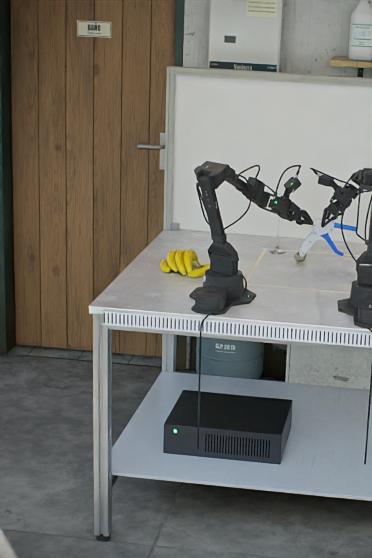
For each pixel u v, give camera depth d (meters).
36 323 5.445
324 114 4.311
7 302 5.331
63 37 5.032
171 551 3.701
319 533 3.872
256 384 4.537
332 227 3.888
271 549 3.750
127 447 3.900
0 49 4.957
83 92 5.095
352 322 3.469
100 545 3.710
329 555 3.732
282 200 3.748
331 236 4.445
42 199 5.261
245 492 4.139
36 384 5.037
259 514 3.981
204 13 4.834
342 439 4.064
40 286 5.391
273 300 3.645
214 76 4.285
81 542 3.721
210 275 3.589
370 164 4.346
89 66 5.058
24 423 4.621
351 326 3.430
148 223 5.243
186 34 4.868
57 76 5.086
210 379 4.563
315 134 4.337
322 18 4.791
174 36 4.982
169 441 3.855
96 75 5.067
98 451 3.641
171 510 3.977
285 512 4.006
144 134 5.124
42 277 5.373
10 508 3.917
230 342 4.867
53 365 5.276
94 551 3.671
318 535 3.859
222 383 4.528
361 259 3.540
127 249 5.290
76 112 5.125
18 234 5.323
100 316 3.517
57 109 5.130
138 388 5.059
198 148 4.403
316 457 3.906
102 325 3.514
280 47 4.712
